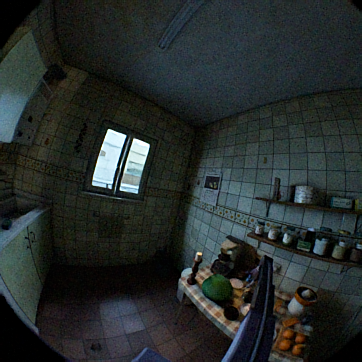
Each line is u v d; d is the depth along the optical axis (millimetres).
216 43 515
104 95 935
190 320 527
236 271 691
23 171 362
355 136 320
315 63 344
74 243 727
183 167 1804
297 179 661
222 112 1355
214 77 846
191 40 516
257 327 103
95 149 981
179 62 732
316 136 580
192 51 612
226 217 1069
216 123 1579
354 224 257
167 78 934
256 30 340
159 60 715
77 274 579
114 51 557
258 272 483
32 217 298
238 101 1083
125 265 1124
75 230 766
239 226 933
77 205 817
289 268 493
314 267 365
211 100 1178
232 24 347
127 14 257
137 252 1270
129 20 309
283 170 763
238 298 442
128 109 1167
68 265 597
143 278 1015
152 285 946
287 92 727
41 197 514
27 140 336
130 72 842
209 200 1295
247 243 820
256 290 267
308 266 401
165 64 760
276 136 860
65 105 643
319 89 510
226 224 1043
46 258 349
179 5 252
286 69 525
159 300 750
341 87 344
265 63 558
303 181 622
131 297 670
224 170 1255
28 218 257
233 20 318
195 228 1357
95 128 933
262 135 977
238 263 805
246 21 301
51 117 554
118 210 1146
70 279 460
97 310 340
